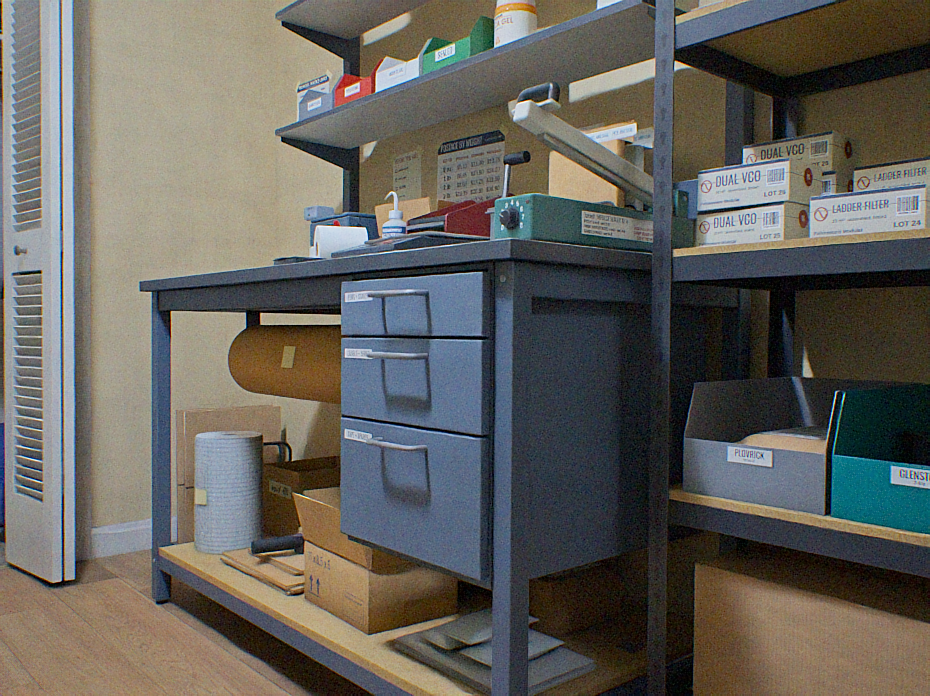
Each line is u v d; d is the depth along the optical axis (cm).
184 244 287.8
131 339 276.7
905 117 141.4
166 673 179.5
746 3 118.8
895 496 105.7
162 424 222.9
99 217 269.0
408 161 247.6
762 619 122.3
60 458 237.5
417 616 166.5
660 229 130.0
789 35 132.2
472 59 176.3
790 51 139.6
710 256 123.7
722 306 155.3
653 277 131.1
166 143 282.9
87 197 264.9
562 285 125.6
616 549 141.6
